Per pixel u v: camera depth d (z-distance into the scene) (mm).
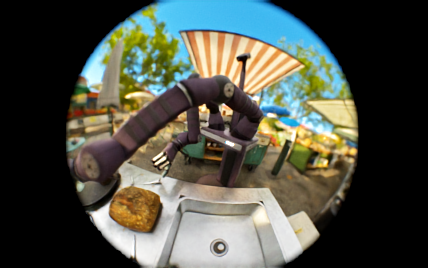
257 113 391
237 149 475
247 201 282
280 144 4299
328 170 1624
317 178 1316
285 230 136
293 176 1537
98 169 61
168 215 189
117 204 105
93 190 113
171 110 170
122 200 126
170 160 303
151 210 155
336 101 698
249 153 1501
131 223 96
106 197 135
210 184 972
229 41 689
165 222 164
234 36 596
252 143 527
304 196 894
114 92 722
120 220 84
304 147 1696
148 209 149
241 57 478
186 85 163
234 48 795
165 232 136
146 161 1443
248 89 2088
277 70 961
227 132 651
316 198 745
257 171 1739
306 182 1256
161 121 164
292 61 634
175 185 319
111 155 89
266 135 1418
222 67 1309
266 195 310
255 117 413
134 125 141
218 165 1828
